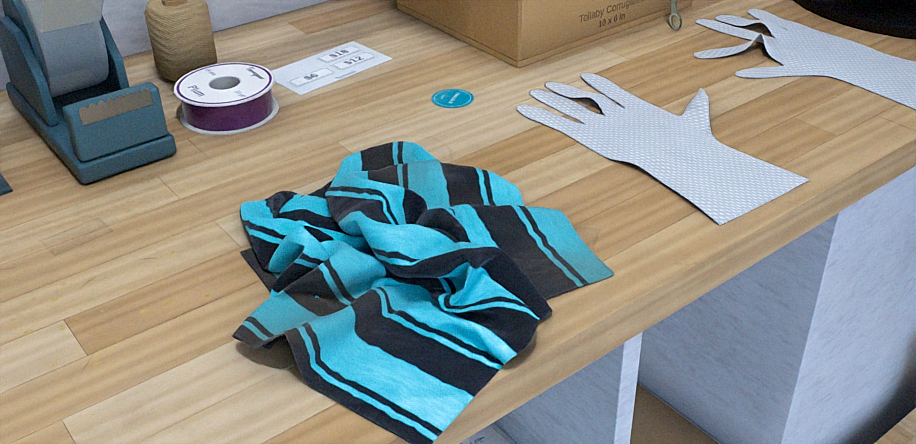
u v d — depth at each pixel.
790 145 0.748
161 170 0.728
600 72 0.866
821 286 0.830
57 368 0.542
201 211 0.678
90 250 0.640
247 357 0.547
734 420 0.986
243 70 0.814
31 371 0.540
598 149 0.744
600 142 0.752
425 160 0.689
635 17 0.951
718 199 0.678
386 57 0.900
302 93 0.837
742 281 0.903
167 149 0.737
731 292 0.920
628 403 0.695
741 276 0.902
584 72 0.866
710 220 0.660
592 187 0.699
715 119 0.786
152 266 0.623
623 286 0.599
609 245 0.636
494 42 0.889
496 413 0.543
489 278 0.566
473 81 0.853
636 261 0.621
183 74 0.844
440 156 0.740
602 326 0.575
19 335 0.566
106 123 0.696
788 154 0.736
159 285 0.606
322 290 0.577
